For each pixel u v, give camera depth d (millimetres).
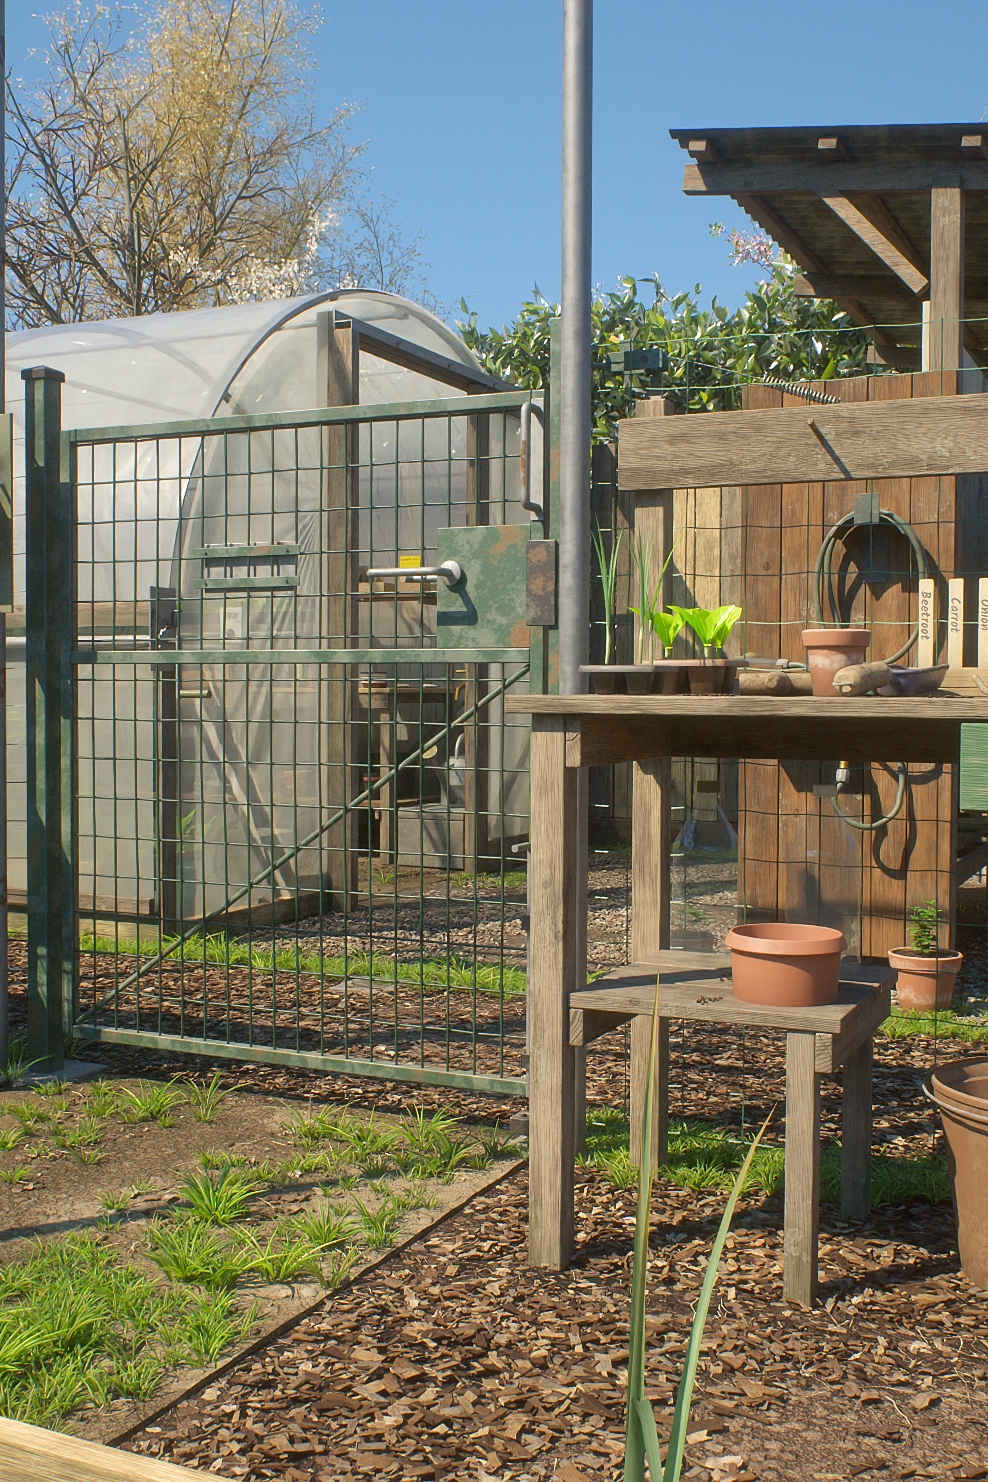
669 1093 2865
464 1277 2002
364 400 6671
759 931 2060
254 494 7933
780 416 2243
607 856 6893
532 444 2535
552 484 2501
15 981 3907
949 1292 1948
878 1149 2534
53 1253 2065
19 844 4644
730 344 7470
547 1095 2025
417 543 7543
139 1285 1962
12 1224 2178
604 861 6712
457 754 6594
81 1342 1769
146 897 4449
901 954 3615
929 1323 1842
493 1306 1907
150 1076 3020
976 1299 1936
